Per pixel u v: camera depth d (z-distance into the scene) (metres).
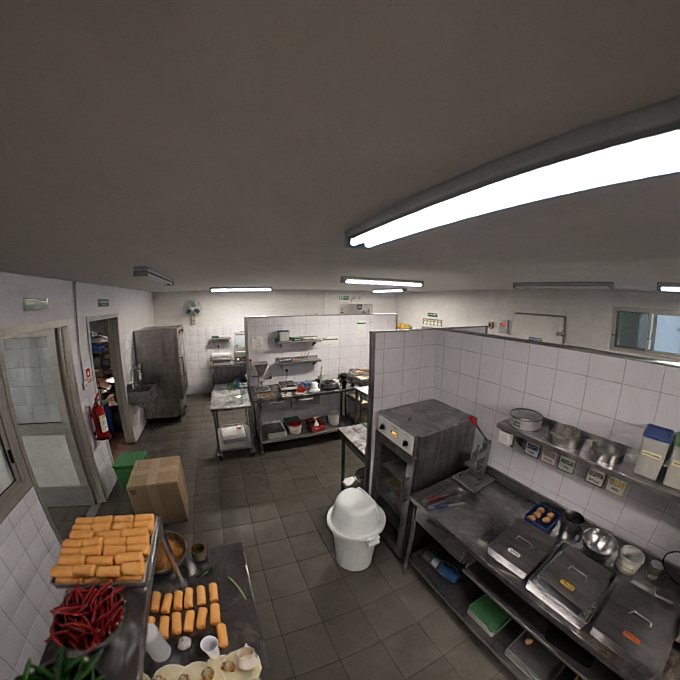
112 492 2.399
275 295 6.583
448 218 0.649
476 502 1.505
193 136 0.360
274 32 0.185
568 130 0.282
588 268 1.440
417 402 2.362
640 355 2.509
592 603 0.628
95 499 2.170
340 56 0.223
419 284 3.589
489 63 0.205
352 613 1.421
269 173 0.533
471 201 0.509
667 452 0.747
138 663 0.343
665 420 0.777
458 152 0.419
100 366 6.832
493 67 0.210
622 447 0.952
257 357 4.077
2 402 1.069
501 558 1.006
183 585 0.936
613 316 2.865
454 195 0.553
